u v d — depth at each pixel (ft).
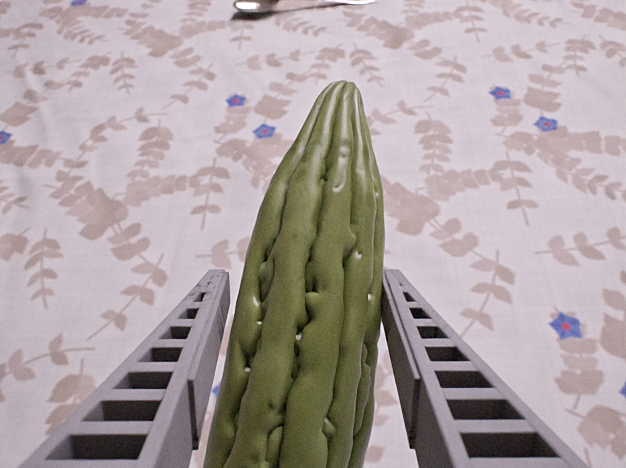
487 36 1.863
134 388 0.331
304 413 0.399
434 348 0.357
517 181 1.444
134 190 1.506
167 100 1.747
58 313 1.272
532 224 1.353
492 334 1.175
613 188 1.410
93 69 1.878
